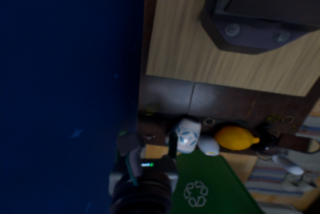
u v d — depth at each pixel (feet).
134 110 1.554
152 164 0.481
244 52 0.801
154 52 0.872
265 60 0.842
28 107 0.375
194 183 2.137
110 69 0.815
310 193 3.480
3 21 0.294
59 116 0.488
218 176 2.231
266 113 1.020
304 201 3.614
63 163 0.547
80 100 0.588
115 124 1.041
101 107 0.782
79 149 0.638
